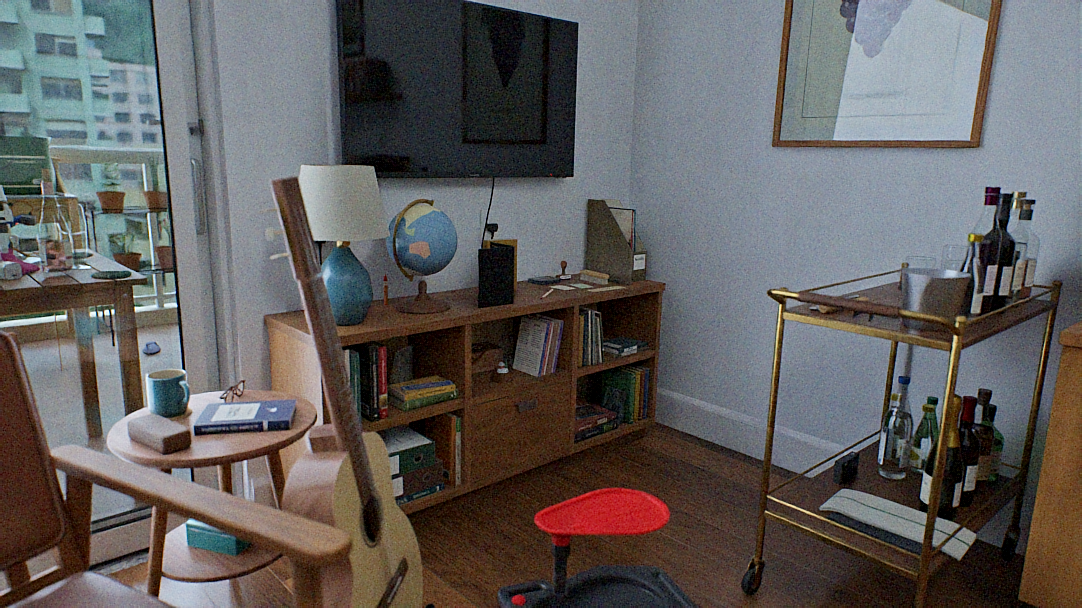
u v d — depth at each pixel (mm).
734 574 2027
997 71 2078
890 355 2328
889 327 1631
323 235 1881
